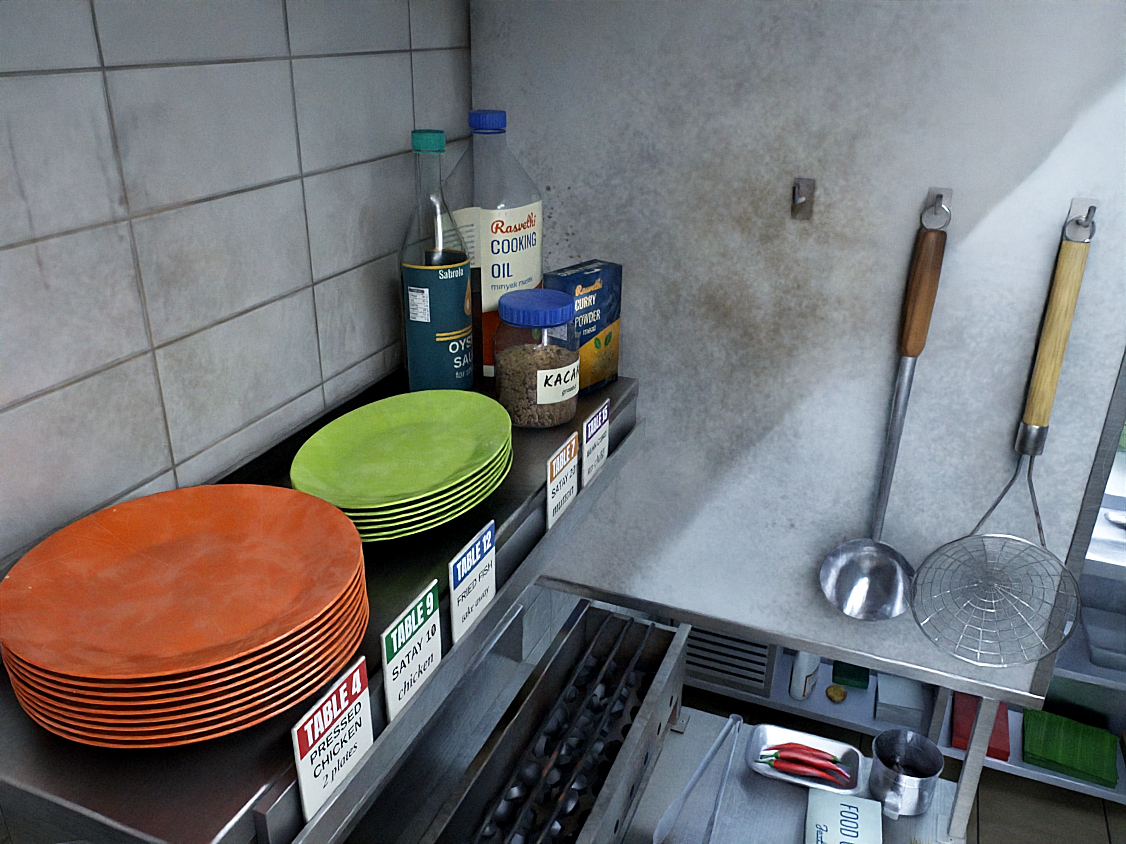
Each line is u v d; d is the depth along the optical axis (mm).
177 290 710
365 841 1110
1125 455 2326
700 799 1263
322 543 630
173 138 682
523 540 798
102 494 676
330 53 834
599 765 1184
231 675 508
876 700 2436
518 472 868
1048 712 2372
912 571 1056
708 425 1121
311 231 852
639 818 1232
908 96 905
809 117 947
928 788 1221
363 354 967
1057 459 980
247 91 745
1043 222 901
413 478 776
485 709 1406
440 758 1278
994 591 1058
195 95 695
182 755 535
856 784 1260
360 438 844
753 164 986
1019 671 1087
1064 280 890
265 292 806
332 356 916
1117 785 2201
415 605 614
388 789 1144
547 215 1099
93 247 632
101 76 616
